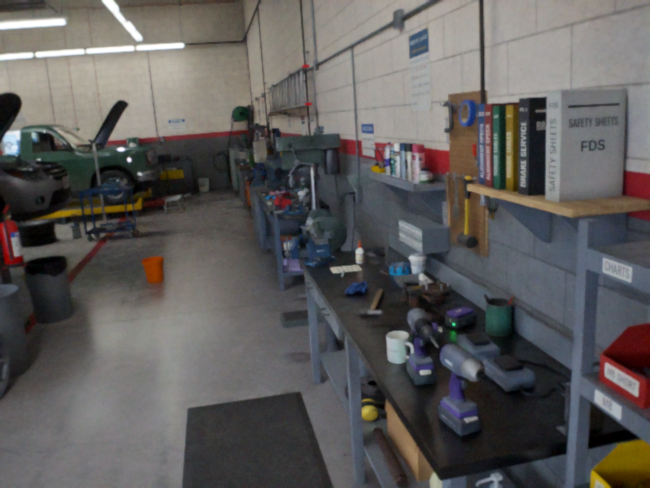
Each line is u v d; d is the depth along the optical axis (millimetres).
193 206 12711
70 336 5031
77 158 11275
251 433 3251
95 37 14239
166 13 14461
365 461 2934
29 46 13965
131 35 14404
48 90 14277
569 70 1764
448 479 1420
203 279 6637
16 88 14110
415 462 2403
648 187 1487
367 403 2954
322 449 3069
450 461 1431
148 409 3627
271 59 9593
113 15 14214
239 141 15529
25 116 14295
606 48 1583
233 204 12590
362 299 2754
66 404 3750
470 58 2428
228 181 15698
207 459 3017
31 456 3143
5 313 4107
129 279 6851
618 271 1170
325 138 4681
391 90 3528
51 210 6906
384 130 3764
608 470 1373
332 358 3710
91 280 6918
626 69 1515
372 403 2957
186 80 14914
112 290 6421
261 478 2829
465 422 1531
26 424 3507
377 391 3129
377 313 2502
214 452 3083
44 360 4518
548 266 2012
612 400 1229
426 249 2862
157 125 15008
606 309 1715
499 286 2399
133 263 7662
